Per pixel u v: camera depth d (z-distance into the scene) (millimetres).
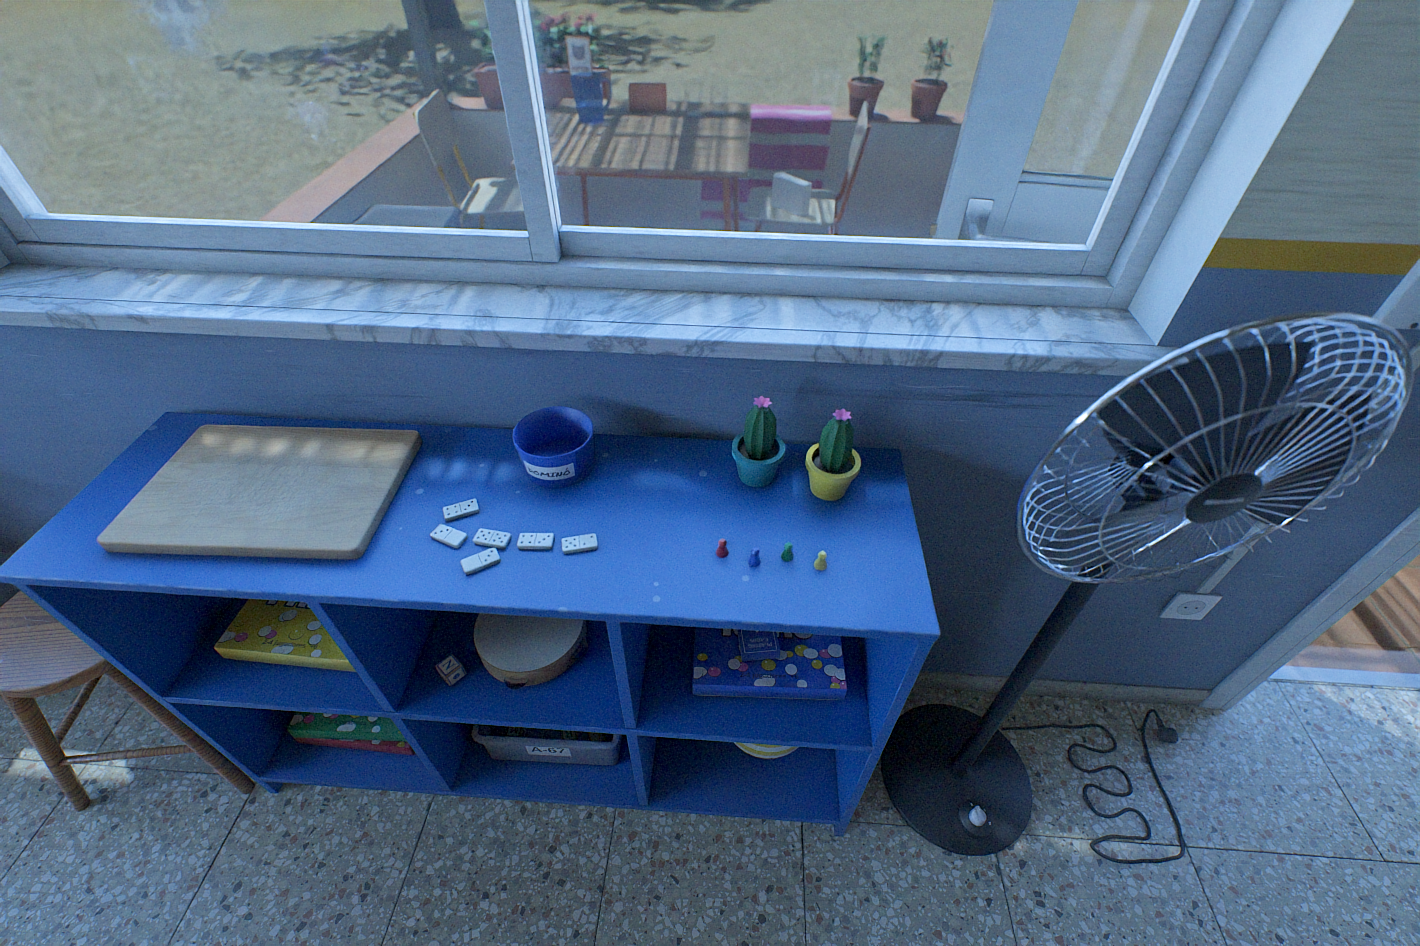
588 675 1149
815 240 985
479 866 1324
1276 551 1198
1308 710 1579
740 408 1050
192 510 919
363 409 1106
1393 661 1679
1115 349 911
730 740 1079
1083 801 1424
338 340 1010
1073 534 783
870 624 819
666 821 1388
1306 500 793
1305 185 763
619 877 1312
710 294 1013
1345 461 704
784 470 1019
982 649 1489
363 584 856
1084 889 1303
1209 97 794
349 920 1256
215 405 1123
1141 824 1391
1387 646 1710
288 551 875
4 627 1203
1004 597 1349
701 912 1270
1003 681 1566
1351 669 1661
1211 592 1292
